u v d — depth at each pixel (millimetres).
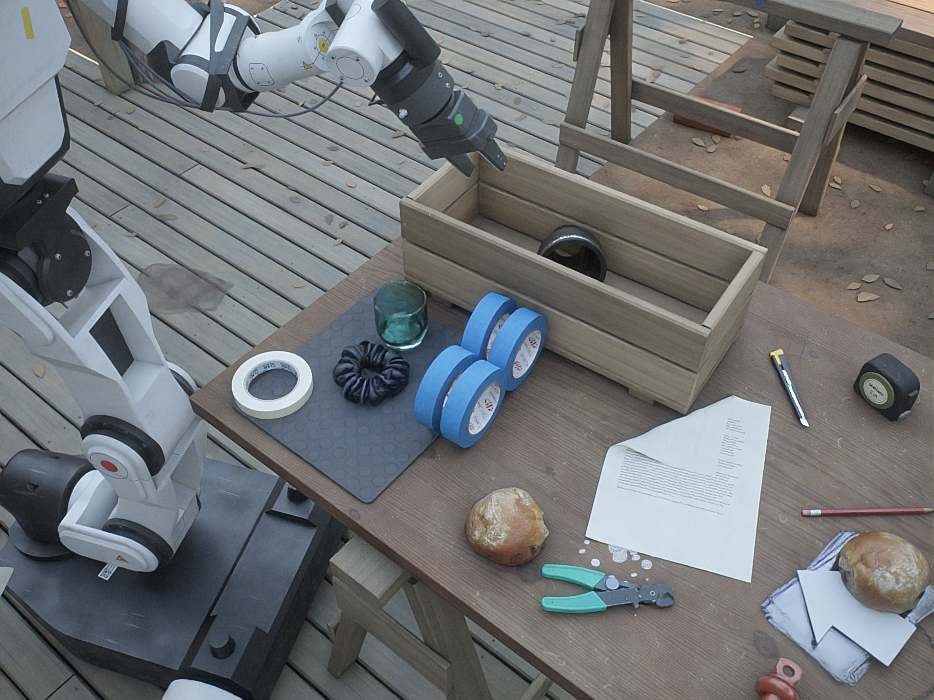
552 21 3699
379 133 3141
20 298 1173
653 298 1392
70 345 1223
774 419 1265
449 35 3634
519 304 1311
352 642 1602
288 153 3061
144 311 1349
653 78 3374
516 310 1254
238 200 2882
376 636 1384
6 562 1794
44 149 1077
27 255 1172
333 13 1107
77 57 3527
